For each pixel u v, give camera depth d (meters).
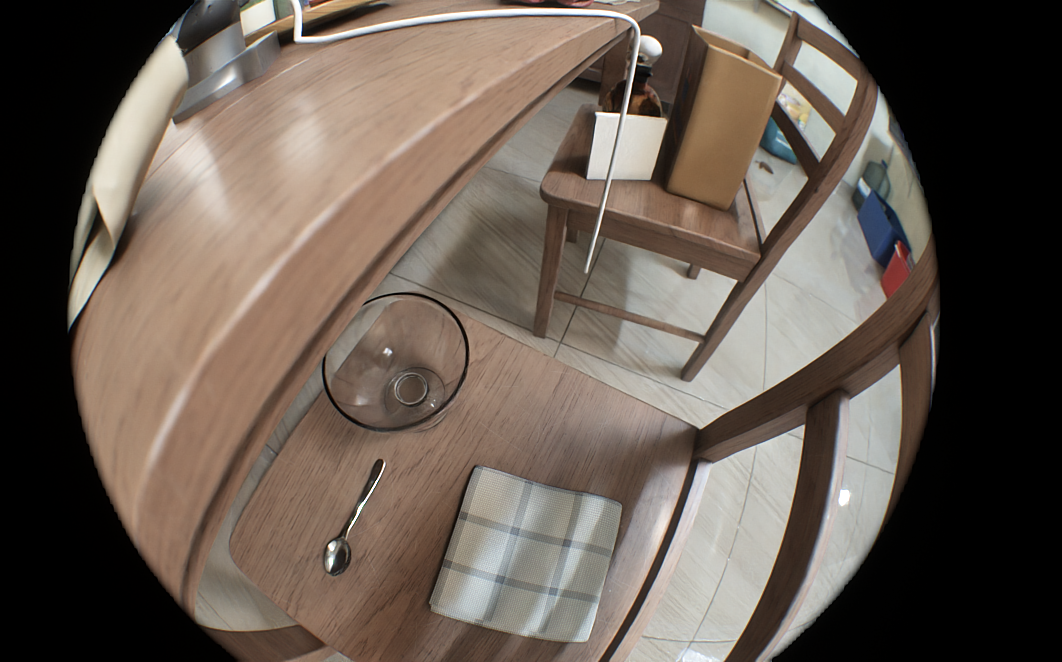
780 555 0.136
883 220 1.053
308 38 0.200
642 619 0.236
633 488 0.311
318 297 0.090
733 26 1.283
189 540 0.053
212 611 0.410
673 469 0.319
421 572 0.267
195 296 0.067
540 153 1.417
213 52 0.146
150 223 0.088
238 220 0.082
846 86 1.003
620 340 0.924
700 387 0.843
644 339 0.925
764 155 1.604
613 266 1.067
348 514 0.294
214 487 0.065
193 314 0.064
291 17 0.215
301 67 0.173
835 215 1.353
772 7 0.976
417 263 1.068
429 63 0.147
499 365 0.388
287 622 0.481
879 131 0.989
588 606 0.242
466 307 0.979
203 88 0.158
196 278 0.070
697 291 1.018
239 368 0.069
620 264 1.072
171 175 0.109
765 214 1.268
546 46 0.166
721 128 0.433
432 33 0.192
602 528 0.285
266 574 0.241
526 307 0.980
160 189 0.103
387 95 0.123
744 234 0.518
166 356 0.057
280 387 0.156
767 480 0.684
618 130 0.391
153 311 0.065
